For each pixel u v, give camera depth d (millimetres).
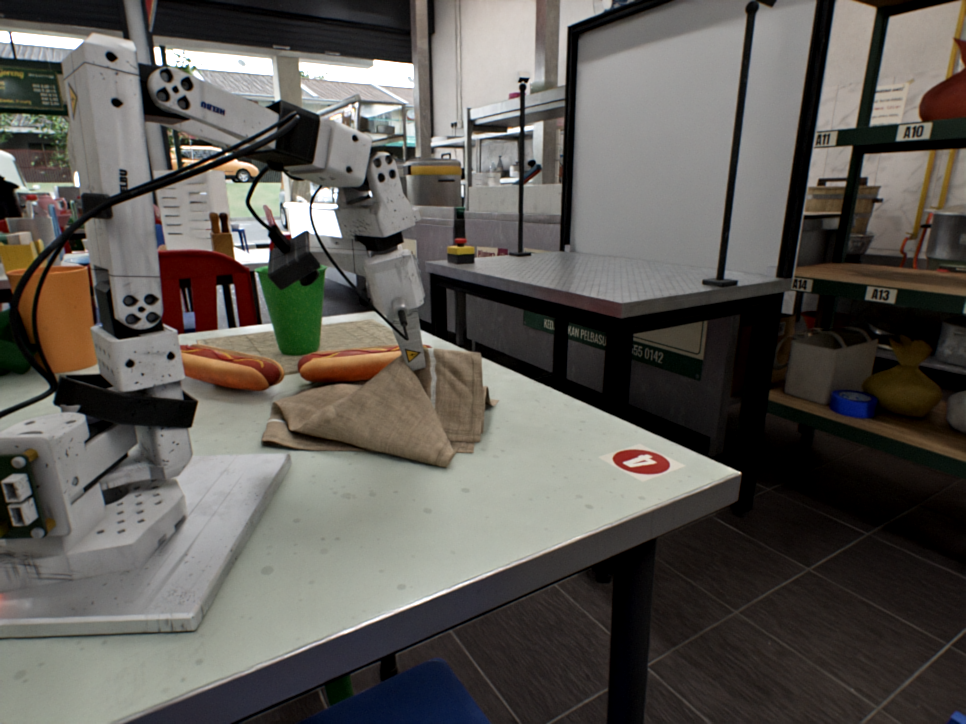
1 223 3242
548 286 1405
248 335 801
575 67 2038
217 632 261
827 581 1415
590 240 2124
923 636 1238
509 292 1557
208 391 585
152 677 237
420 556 315
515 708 1076
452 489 386
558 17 3167
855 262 3159
